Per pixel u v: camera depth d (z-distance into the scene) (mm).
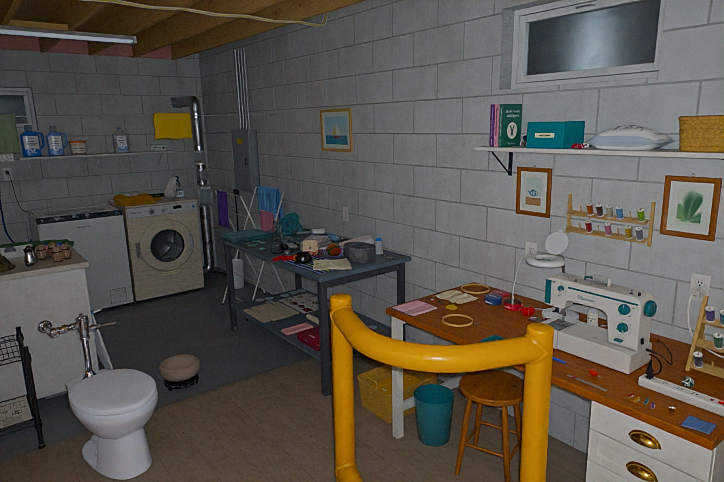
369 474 2596
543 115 2618
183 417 3142
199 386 3508
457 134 3083
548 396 1627
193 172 6101
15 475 2668
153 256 5133
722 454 1642
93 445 2851
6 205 5063
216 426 3039
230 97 5434
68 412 3235
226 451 2806
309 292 4633
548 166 2639
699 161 2107
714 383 1905
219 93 5642
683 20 2080
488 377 2584
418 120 3316
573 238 2590
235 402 3295
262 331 4408
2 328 3038
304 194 4557
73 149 5159
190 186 6109
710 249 2124
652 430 1719
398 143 3497
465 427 2520
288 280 5035
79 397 2584
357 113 3797
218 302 5155
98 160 5473
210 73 5738
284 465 2679
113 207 5134
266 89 4807
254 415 3143
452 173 3156
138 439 2627
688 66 2089
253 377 3612
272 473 2621
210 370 3732
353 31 3693
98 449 2640
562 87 2517
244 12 3410
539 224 2731
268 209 4919
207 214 5650
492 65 2818
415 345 1561
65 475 2654
